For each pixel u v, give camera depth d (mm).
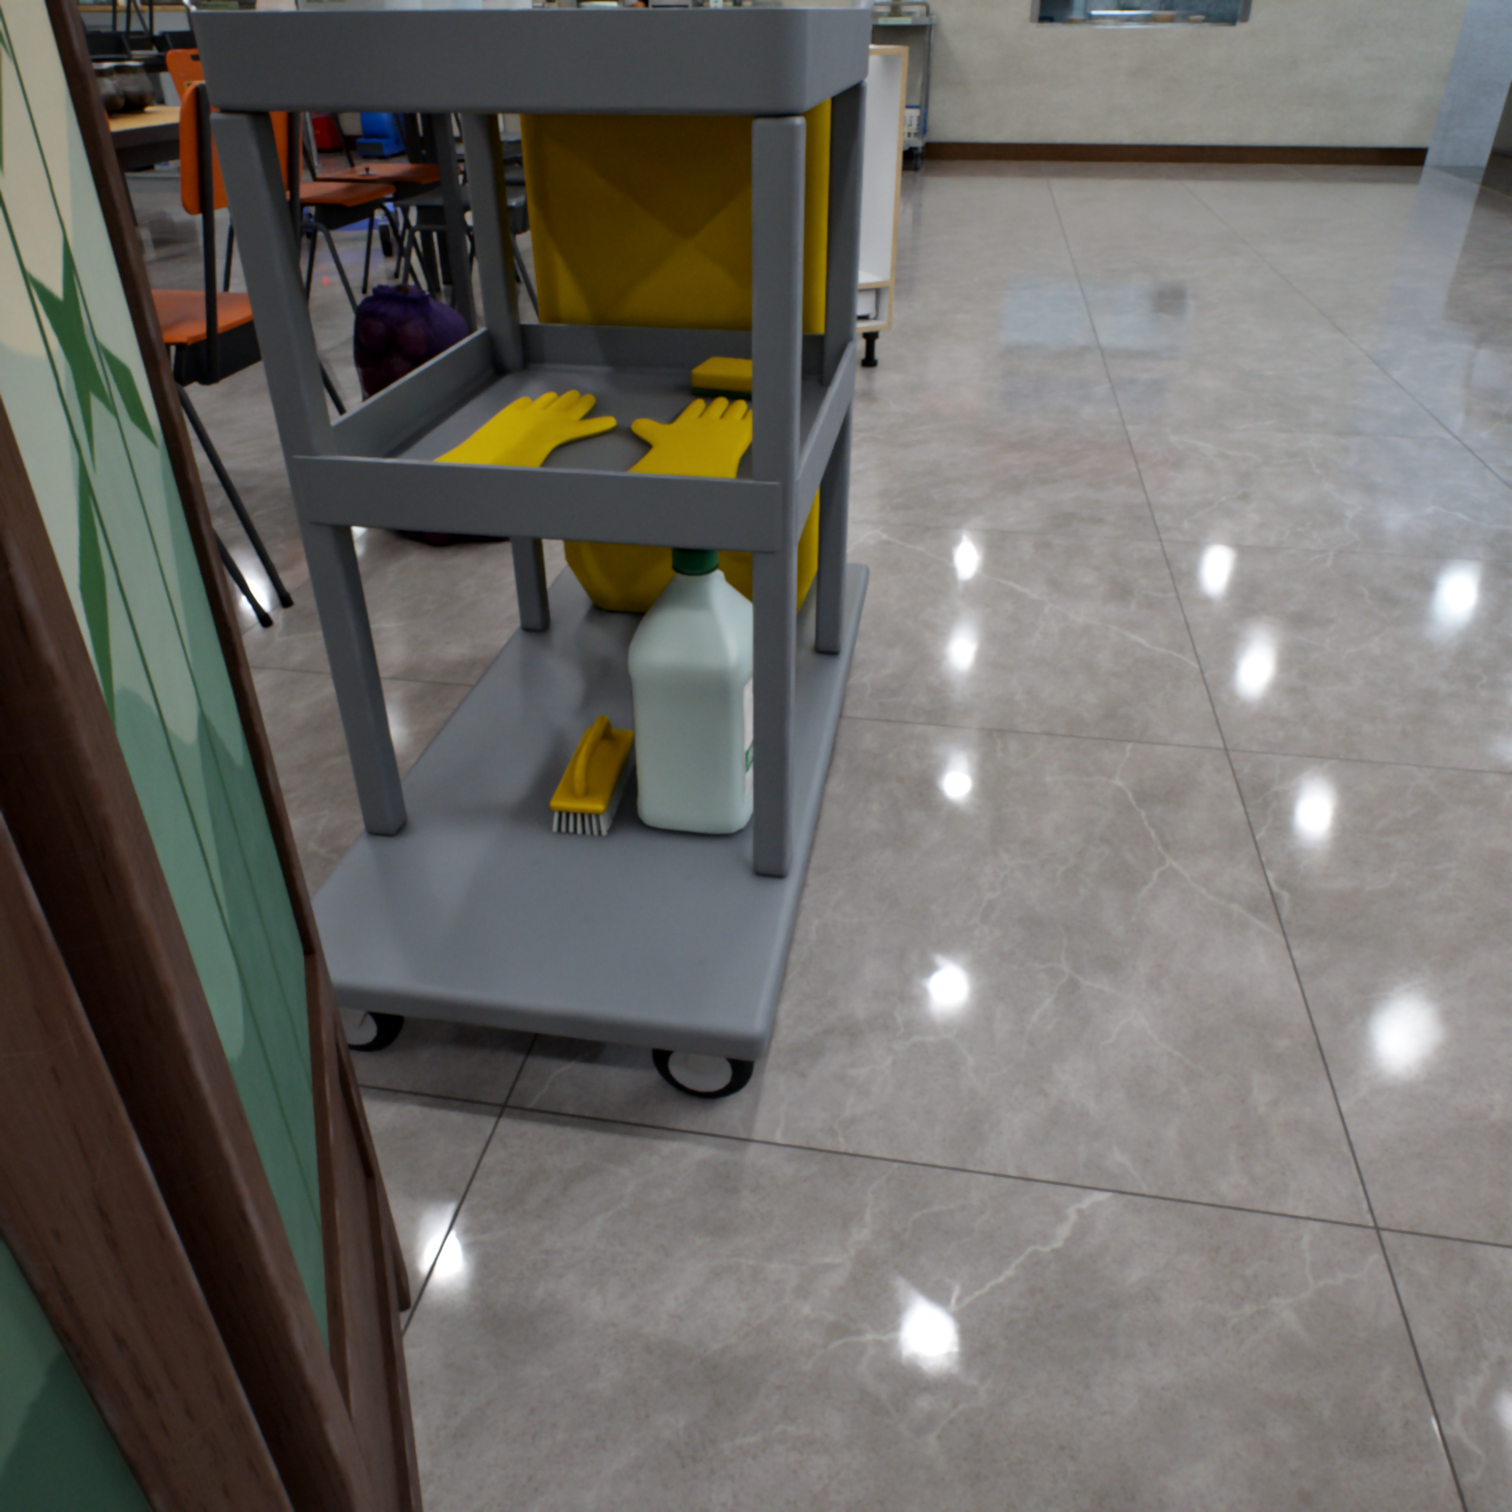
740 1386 913
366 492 1037
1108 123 8107
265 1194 397
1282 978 1295
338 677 1151
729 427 1230
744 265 1401
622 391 1396
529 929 1125
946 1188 1066
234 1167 359
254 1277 384
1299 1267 998
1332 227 5719
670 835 1252
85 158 507
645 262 1419
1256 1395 906
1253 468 2730
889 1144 1108
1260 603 2111
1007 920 1379
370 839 1249
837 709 1493
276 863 702
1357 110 7822
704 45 810
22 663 263
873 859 1479
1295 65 7751
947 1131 1120
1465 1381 914
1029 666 1912
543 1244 1019
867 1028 1234
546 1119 1134
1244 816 1555
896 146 3242
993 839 1514
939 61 8087
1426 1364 926
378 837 1252
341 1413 470
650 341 1450
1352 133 7894
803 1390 910
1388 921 1375
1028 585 2181
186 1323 346
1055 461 2778
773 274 884
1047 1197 1057
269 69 867
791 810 1169
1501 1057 1196
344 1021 1170
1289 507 2516
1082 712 1786
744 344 1432
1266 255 5080
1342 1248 1013
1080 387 3320
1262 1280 988
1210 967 1310
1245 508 2512
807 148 1327
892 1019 1245
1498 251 5139
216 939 450
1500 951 1330
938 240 5445
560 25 819
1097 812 1564
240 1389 374
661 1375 921
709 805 1230
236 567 1990
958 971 1306
